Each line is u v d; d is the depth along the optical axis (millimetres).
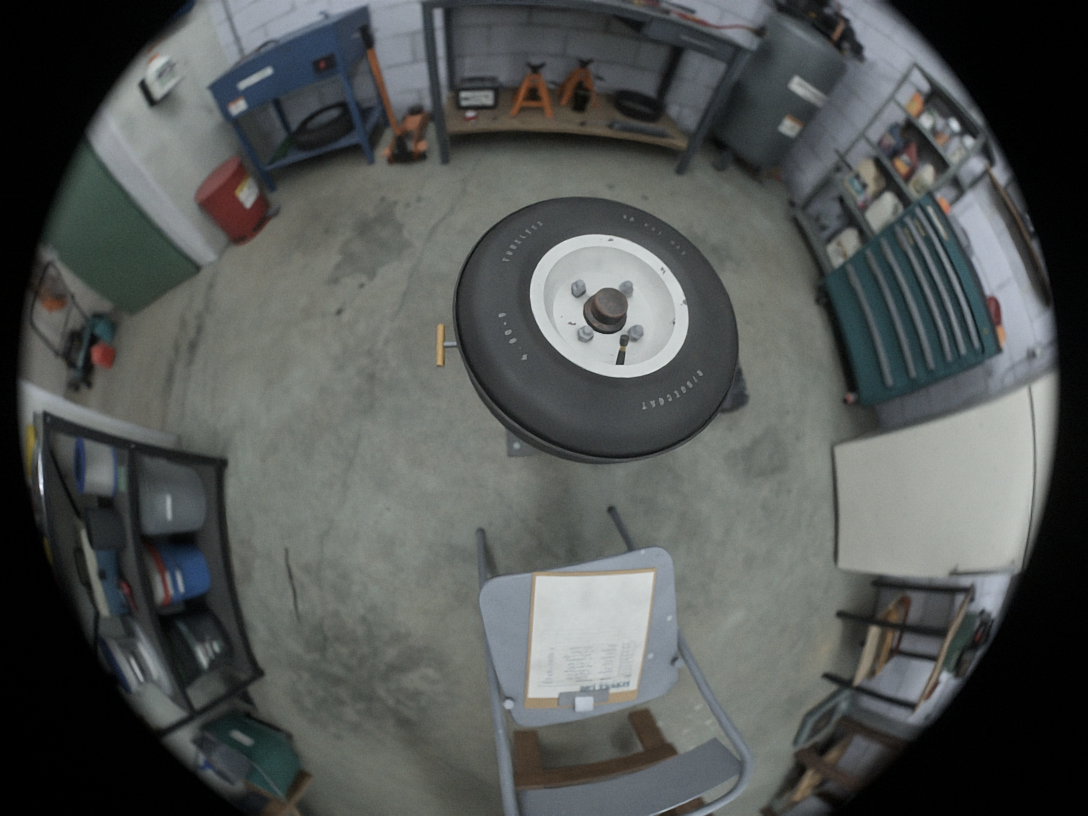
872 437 858
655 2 740
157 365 923
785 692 756
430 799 510
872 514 782
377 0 618
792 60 632
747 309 1248
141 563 312
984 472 255
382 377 1036
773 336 1227
